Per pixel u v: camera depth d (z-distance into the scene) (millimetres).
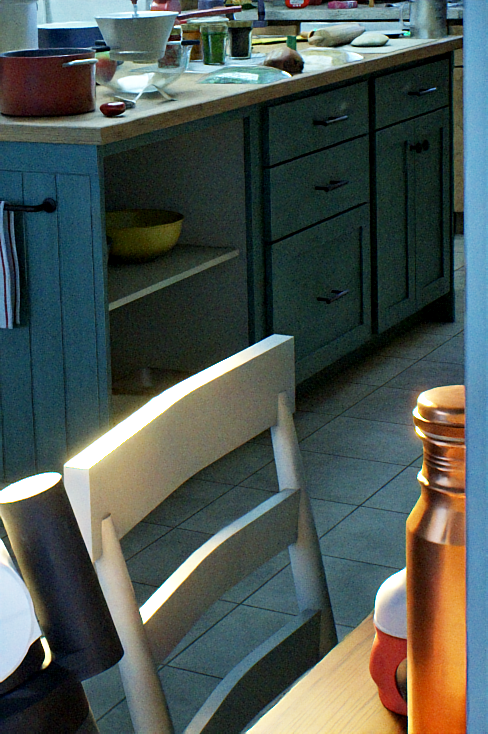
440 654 1092
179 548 3545
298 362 4329
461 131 6548
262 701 1582
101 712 2833
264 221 4161
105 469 1362
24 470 3662
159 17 3893
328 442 4197
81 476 1335
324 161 4403
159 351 4337
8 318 3535
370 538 3550
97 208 3454
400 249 4924
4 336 3635
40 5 7222
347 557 3453
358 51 4791
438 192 5173
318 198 4382
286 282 4259
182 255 4109
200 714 1472
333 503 3768
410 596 1112
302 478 1687
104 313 3485
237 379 1609
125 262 4031
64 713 791
